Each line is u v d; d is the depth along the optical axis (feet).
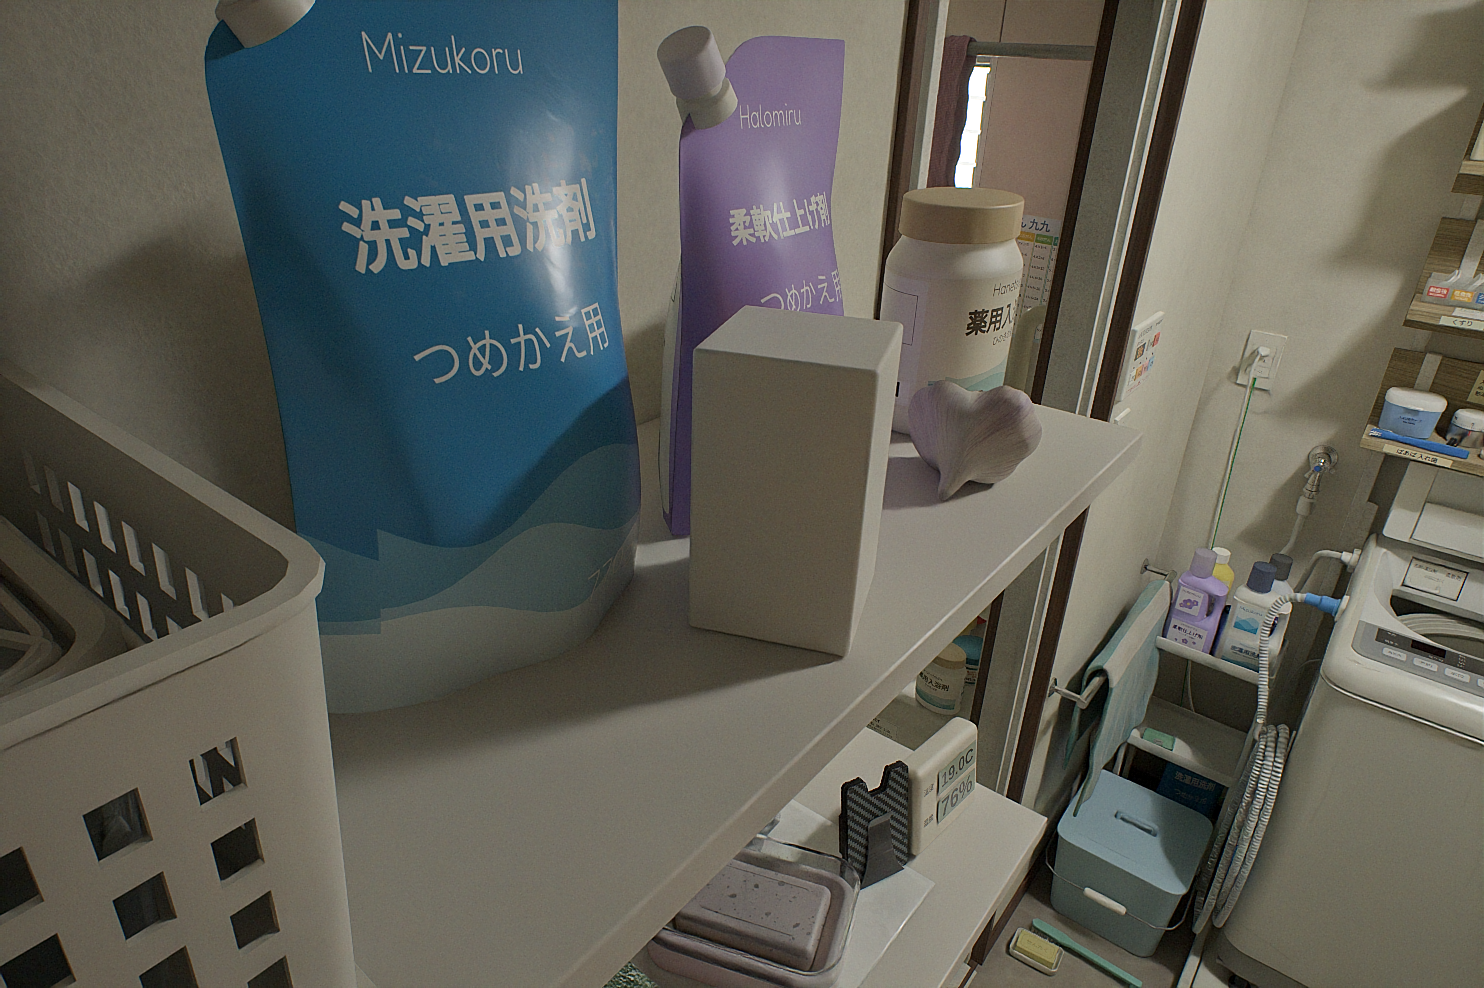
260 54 0.769
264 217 0.807
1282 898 5.837
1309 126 5.926
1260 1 4.771
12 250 0.951
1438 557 6.016
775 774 0.964
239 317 1.152
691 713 1.045
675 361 1.332
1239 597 6.380
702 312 1.283
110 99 0.979
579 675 1.099
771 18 1.780
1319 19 5.717
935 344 1.722
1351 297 6.090
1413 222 5.762
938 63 2.658
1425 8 5.402
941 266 1.670
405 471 0.901
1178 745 7.184
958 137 6.076
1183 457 7.089
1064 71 6.697
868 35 2.056
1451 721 4.913
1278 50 5.463
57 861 0.465
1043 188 7.059
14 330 0.972
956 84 5.850
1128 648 6.042
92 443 0.719
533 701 1.052
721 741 1.005
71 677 0.447
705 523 1.122
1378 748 5.187
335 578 0.949
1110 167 4.270
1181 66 4.021
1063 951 6.635
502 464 0.958
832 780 2.470
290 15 0.746
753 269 1.298
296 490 0.914
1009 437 1.544
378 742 0.981
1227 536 7.082
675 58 1.116
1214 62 4.416
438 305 0.896
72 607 0.587
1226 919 6.267
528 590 1.023
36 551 0.644
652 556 1.359
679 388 1.327
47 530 0.896
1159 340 5.254
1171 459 6.715
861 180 2.214
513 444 0.962
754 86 1.272
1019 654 5.406
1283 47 5.549
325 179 0.823
